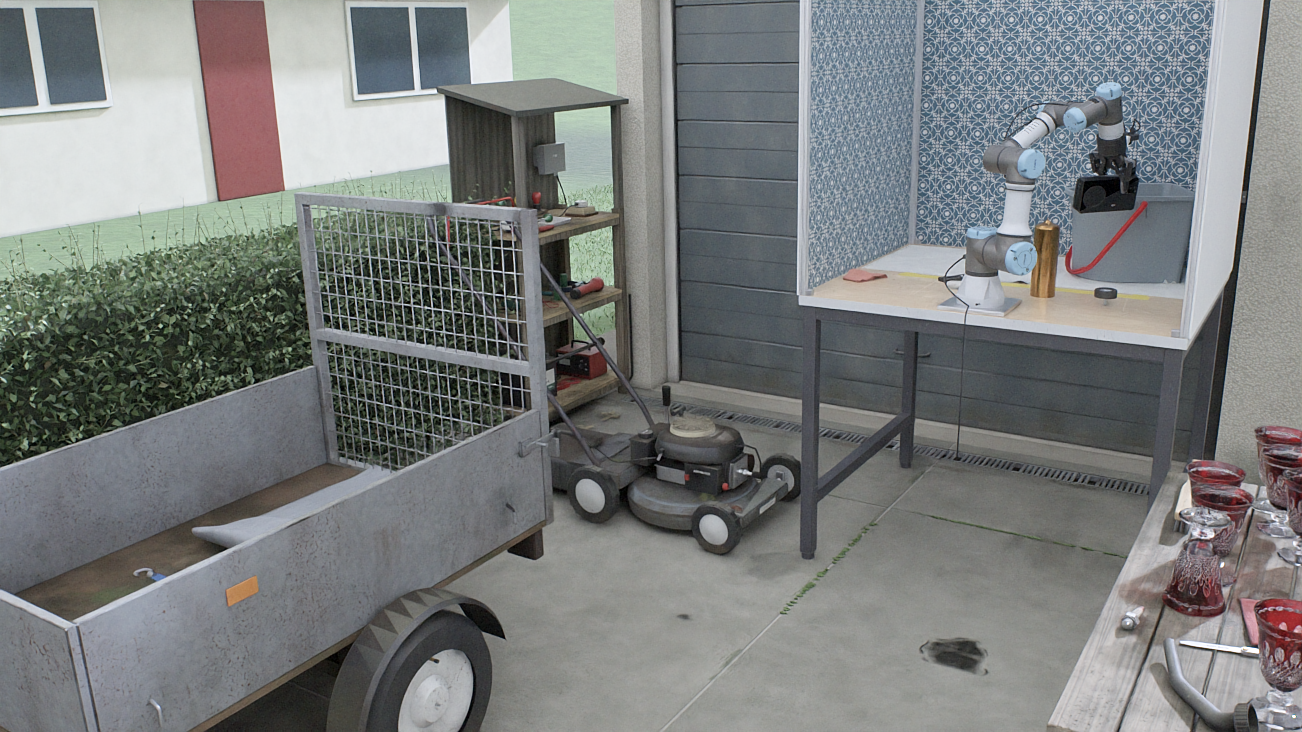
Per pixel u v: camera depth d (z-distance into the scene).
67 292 3.129
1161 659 1.509
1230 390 3.834
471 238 4.247
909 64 3.769
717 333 5.117
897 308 3.100
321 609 2.250
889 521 3.743
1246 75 3.058
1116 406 4.227
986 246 2.951
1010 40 3.641
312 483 3.142
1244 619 1.594
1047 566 3.399
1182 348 2.719
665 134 4.966
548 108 4.341
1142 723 1.371
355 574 2.318
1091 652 1.532
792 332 4.905
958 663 2.891
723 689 2.809
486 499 2.653
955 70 3.763
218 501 2.982
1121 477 4.050
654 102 4.890
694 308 5.150
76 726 1.851
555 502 3.968
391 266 3.941
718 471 3.635
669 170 5.003
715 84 4.796
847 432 4.583
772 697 2.769
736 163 4.840
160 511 2.834
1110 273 3.303
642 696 2.788
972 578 3.339
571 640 3.057
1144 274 3.281
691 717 2.697
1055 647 2.953
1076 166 3.631
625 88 4.847
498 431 2.658
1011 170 2.846
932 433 4.545
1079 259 3.377
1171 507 1.984
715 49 4.753
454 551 2.579
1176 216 3.214
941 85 3.802
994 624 3.077
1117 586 1.710
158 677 1.941
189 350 3.316
